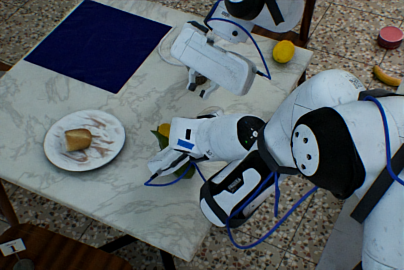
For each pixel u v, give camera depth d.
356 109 0.792
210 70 1.331
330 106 0.865
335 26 2.852
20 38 2.885
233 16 1.190
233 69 1.309
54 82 1.637
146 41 1.728
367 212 0.769
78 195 1.400
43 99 1.599
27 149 1.493
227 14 1.283
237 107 1.554
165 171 1.239
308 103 0.884
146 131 1.515
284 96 1.572
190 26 1.369
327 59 2.715
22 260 1.625
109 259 1.618
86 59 1.689
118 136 1.487
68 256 1.630
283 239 2.147
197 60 1.346
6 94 1.615
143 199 1.385
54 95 1.607
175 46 1.371
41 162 1.466
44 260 1.626
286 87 1.592
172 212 1.360
